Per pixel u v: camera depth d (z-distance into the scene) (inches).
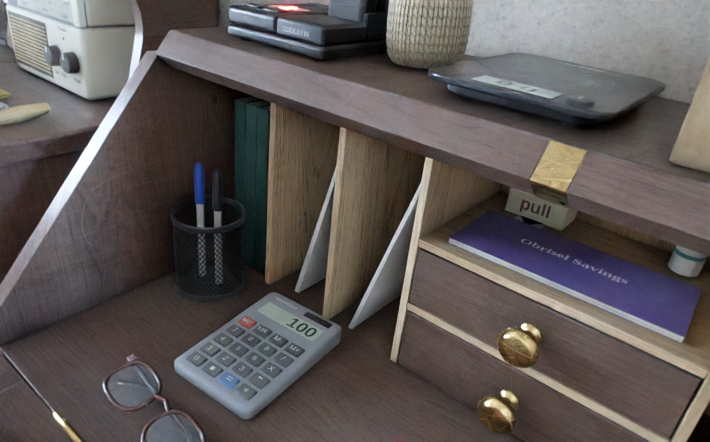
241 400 18.60
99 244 22.25
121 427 17.74
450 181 19.25
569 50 21.77
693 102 11.74
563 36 21.75
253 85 17.92
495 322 17.96
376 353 22.12
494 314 17.89
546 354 17.07
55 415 17.76
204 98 23.60
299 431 18.27
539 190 21.43
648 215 11.27
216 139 24.97
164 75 21.68
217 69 19.01
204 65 19.40
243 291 25.07
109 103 33.01
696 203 10.95
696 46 19.03
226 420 18.40
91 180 20.93
